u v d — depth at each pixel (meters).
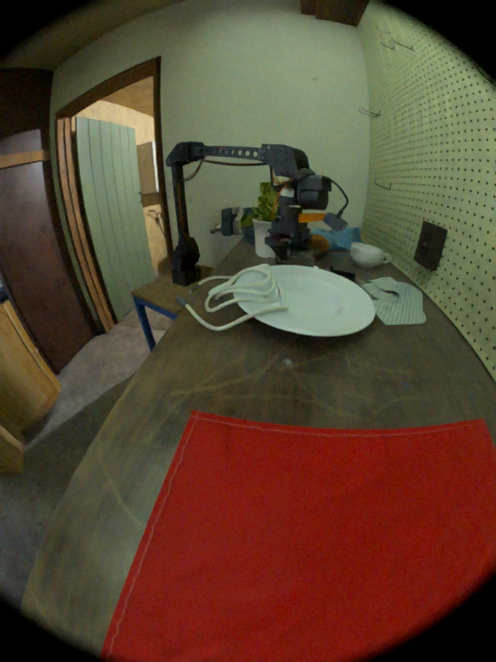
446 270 0.319
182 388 0.222
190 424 0.185
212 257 1.161
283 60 0.415
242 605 0.055
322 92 0.500
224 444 0.168
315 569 0.074
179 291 0.839
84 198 1.197
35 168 0.749
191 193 0.955
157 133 0.763
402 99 0.250
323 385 0.218
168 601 0.054
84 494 0.116
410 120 0.275
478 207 0.175
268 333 0.298
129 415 0.191
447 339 0.265
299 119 0.625
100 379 1.348
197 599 0.058
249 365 0.249
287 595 0.060
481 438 0.111
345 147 0.655
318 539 0.095
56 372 1.333
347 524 0.100
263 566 0.082
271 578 0.073
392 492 0.111
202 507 0.122
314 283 0.381
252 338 0.290
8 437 0.682
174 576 0.073
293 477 0.140
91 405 1.157
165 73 0.511
